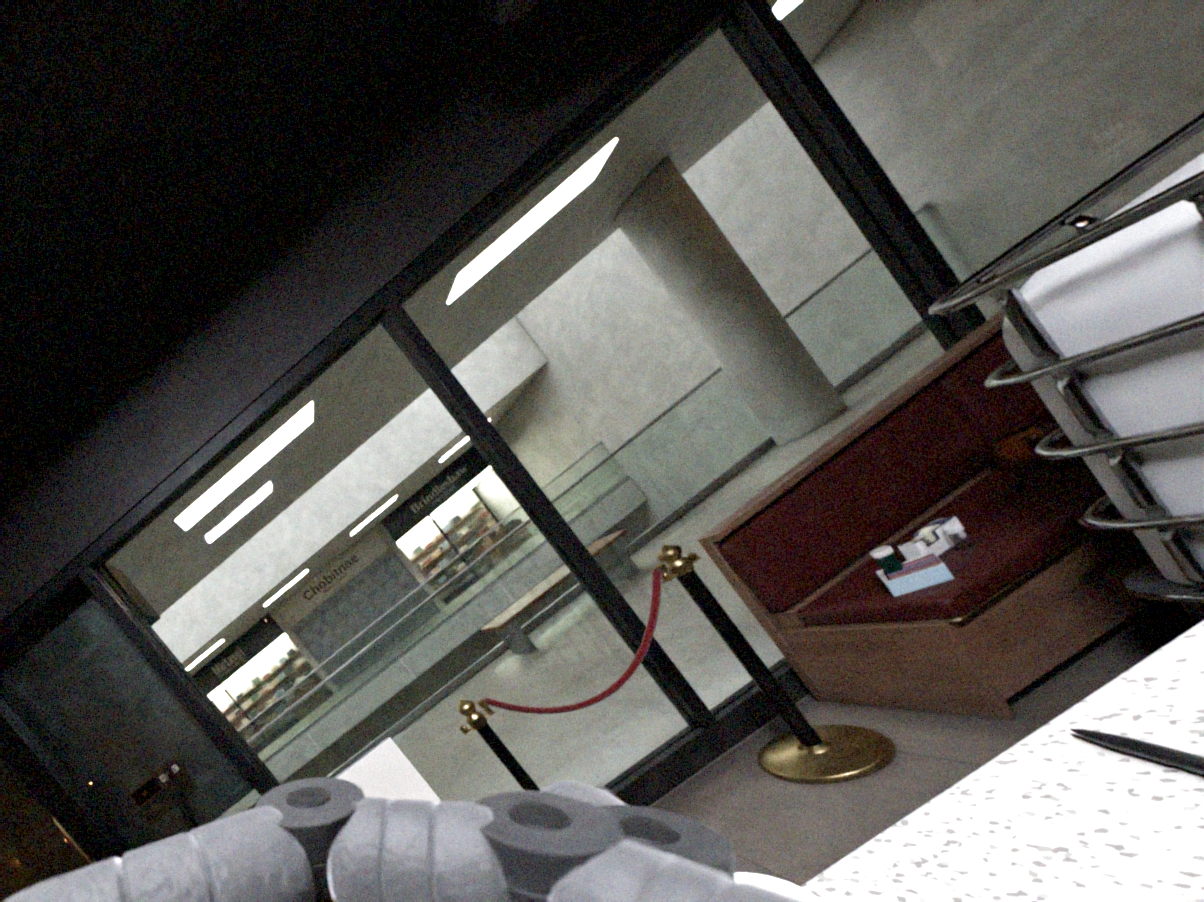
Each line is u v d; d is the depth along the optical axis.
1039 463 1.269
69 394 1.638
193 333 1.601
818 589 1.464
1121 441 0.808
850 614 1.303
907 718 1.326
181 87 1.115
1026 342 0.829
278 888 0.065
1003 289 0.811
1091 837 0.225
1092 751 0.252
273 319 1.586
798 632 1.472
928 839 0.268
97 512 1.673
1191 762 0.219
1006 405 1.396
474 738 3.333
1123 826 0.221
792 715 1.385
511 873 0.058
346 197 1.540
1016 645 1.131
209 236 1.498
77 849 1.756
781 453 4.062
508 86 1.489
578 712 2.633
